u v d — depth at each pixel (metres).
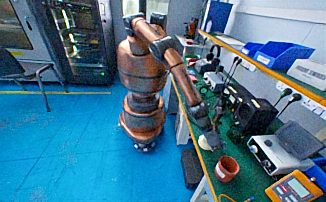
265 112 0.745
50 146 1.327
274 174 0.596
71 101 1.871
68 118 1.627
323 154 0.828
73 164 1.218
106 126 1.602
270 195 0.555
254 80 1.313
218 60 1.234
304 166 0.634
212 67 1.505
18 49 1.724
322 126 0.830
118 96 2.097
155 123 1.287
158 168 1.282
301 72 0.682
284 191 0.532
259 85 1.256
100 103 1.914
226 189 0.573
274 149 0.678
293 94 0.635
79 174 1.160
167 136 1.601
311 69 0.647
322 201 0.592
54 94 1.944
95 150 1.346
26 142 1.334
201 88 1.124
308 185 0.490
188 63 1.622
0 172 1.113
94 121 1.639
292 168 0.623
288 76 0.716
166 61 0.547
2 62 1.249
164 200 1.085
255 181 0.617
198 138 0.774
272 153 0.657
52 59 1.871
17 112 1.611
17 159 1.205
